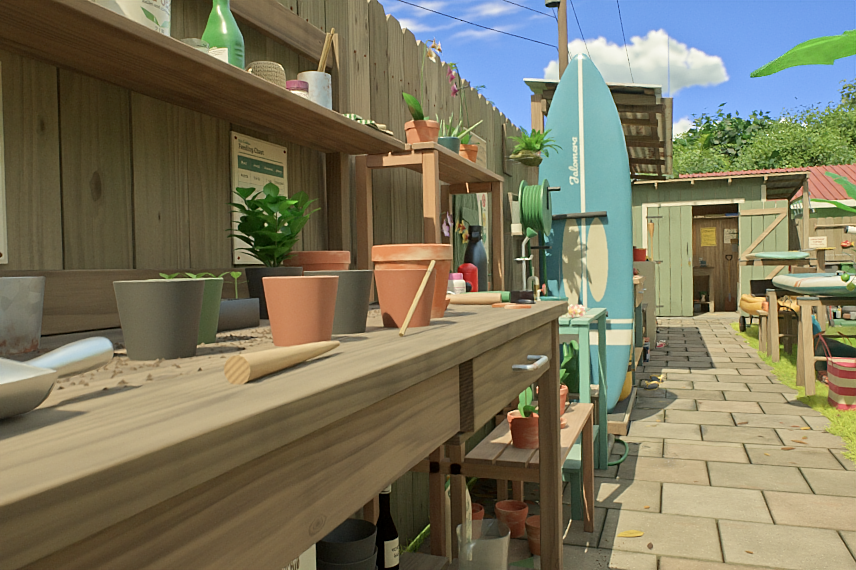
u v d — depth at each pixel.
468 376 0.875
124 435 0.339
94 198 1.063
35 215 0.962
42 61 0.940
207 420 0.370
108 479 0.290
